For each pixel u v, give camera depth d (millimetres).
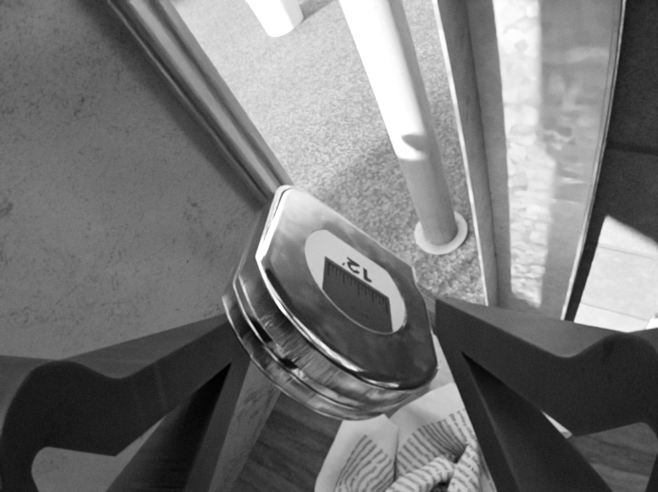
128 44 183
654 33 295
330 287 91
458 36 381
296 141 1939
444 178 1138
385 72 830
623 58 329
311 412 337
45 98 158
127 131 194
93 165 183
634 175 431
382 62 810
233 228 269
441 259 1340
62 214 176
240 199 269
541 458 68
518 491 64
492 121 495
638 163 414
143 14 166
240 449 325
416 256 1381
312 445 322
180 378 69
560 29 353
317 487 254
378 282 107
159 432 78
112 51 177
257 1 2410
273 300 78
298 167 1835
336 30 2377
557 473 66
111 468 223
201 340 78
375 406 86
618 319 707
